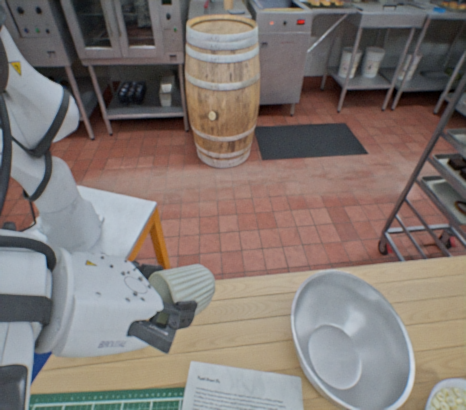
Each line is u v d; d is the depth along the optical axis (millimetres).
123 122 2924
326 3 2598
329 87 3651
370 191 2203
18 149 559
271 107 3235
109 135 2735
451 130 1271
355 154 2565
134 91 2724
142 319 248
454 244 1725
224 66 1830
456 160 1312
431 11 2650
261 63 2640
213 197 2121
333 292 499
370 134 2835
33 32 2025
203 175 2311
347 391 423
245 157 2443
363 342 468
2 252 168
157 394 420
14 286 166
